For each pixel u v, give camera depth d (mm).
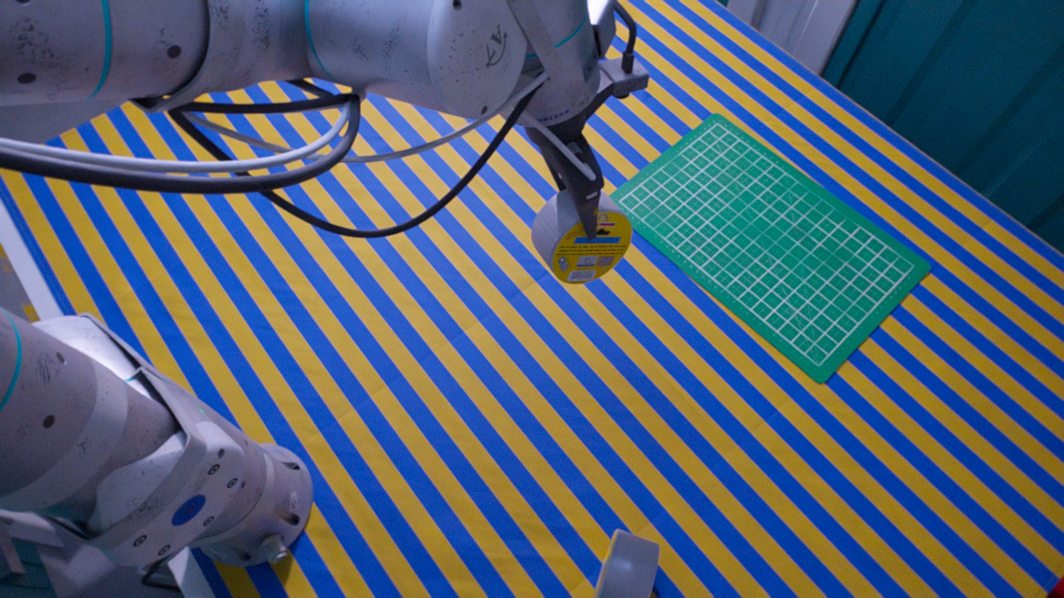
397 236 1080
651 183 1129
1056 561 857
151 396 527
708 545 863
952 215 1104
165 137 1173
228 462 534
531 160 1153
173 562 854
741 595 836
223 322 1008
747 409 948
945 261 1063
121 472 449
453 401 952
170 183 260
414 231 1085
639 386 964
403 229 547
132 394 465
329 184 1128
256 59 406
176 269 1050
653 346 993
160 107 397
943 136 1232
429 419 939
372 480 900
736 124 1193
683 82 1240
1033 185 1150
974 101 1149
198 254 1063
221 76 396
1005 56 1069
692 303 1026
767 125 1193
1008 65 1073
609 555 783
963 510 885
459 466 909
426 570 848
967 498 893
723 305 1025
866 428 936
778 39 1429
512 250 1069
